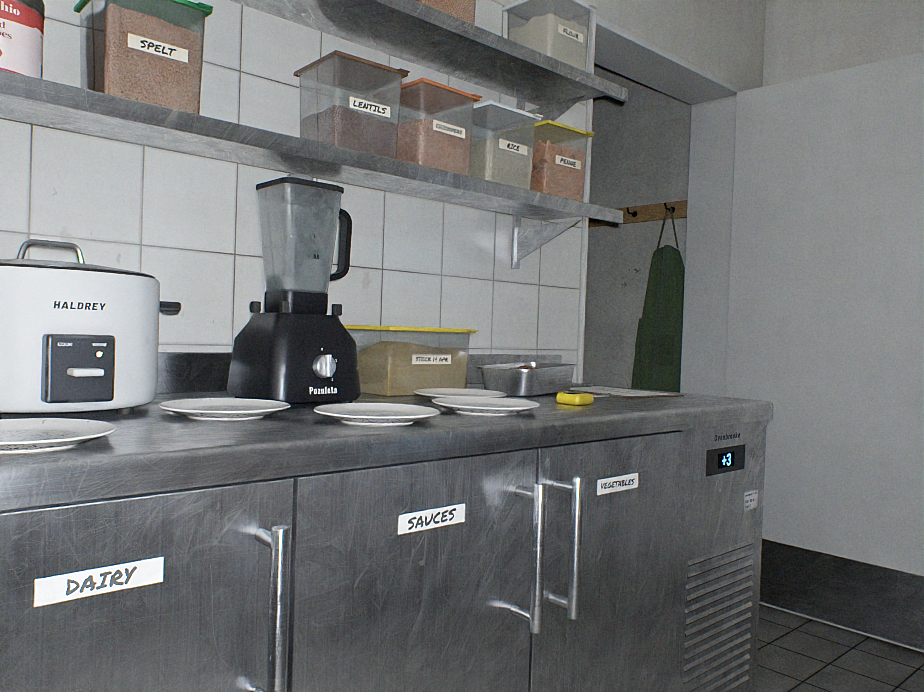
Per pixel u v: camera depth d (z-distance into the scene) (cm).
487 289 214.0
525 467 124.4
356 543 101.8
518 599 124.3
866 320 265.2
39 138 136.0
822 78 277.5
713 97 310.9
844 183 271.3
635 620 147.7
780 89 289.0
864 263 265.9
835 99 274.0
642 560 148.6
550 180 194.3
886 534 259.5
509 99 217.3
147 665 83.3
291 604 96.2
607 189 381.4
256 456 90.7
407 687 108.8
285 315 133.7
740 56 307.2
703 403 171.0
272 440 94.1
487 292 214.1
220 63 158.4
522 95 214.0
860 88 267.7
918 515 252.4
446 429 112.1
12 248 133.7
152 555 83.3
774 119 290.6
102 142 143.2
